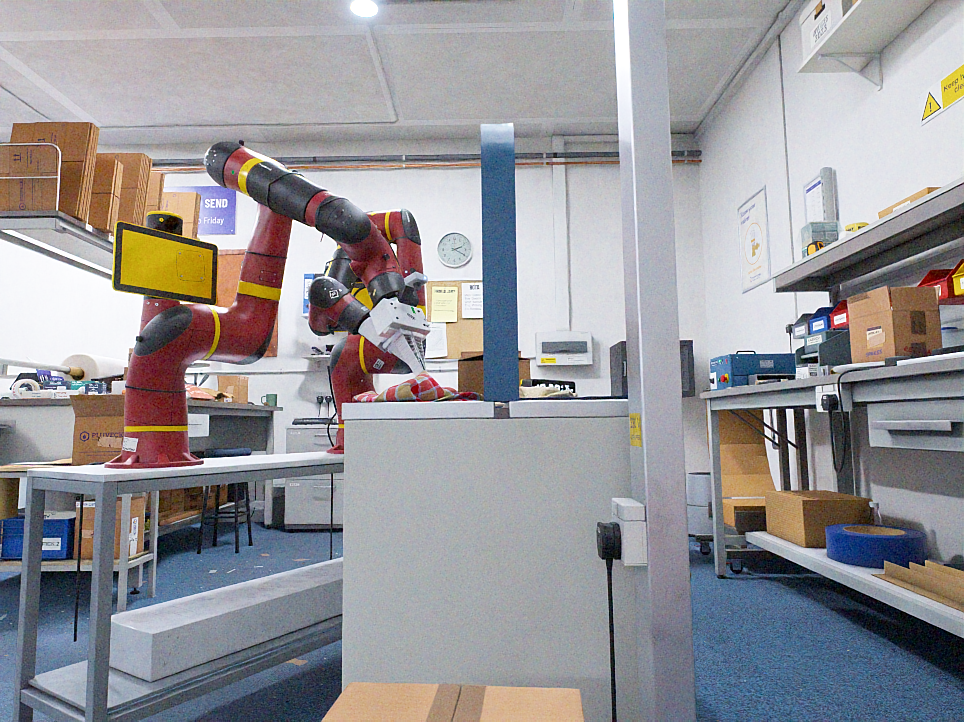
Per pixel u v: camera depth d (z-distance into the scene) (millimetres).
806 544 2663
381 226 1962
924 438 1632
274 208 1354
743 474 3605
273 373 5139
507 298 1095
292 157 5247
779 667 1946
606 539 922
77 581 1514
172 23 3750
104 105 4698
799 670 1921
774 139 3918
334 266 1885
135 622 1432
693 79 4434
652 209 948
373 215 1981
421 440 1072
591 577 1046
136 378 1426
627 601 1042
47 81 4363
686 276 5178
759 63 4114
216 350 1498
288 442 4504
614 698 911
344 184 5291
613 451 1066
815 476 3484
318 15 3693
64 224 3141
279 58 4122
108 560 1230
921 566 2106
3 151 3109
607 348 5126
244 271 1580
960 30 2394
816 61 2939
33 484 1396
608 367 5111
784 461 3490
